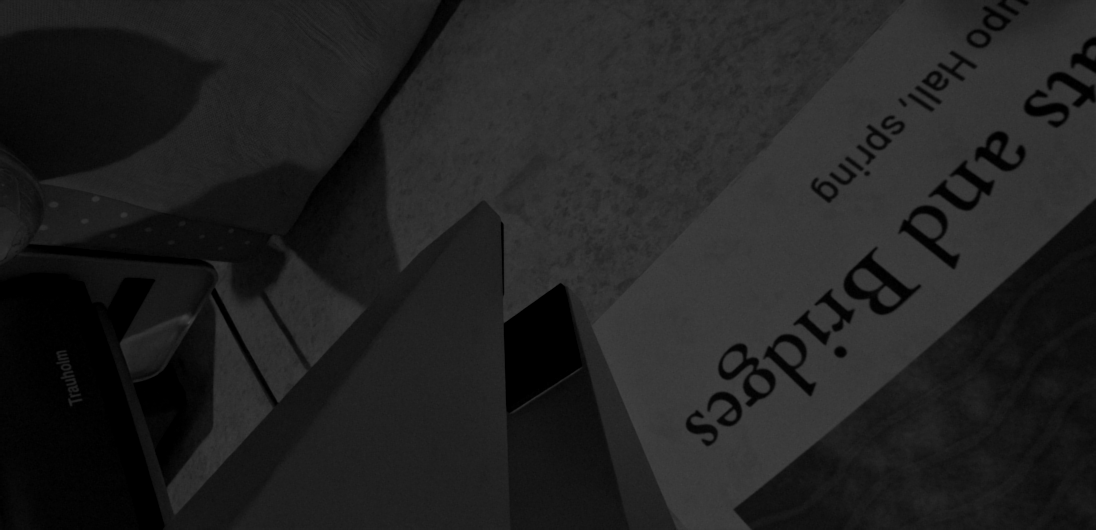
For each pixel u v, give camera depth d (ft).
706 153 1.112
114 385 1.008
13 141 0.824
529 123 1.313
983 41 0.896
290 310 1.651
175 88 0.959
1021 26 0.871
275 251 1.709
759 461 1.012
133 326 1.343
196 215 1.195
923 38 0.941
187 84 0.970
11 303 0.982
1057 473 0.802
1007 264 0.857
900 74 0.954
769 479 1.001
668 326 1.115
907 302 0.922
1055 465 0.804
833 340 0.972
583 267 1.216
